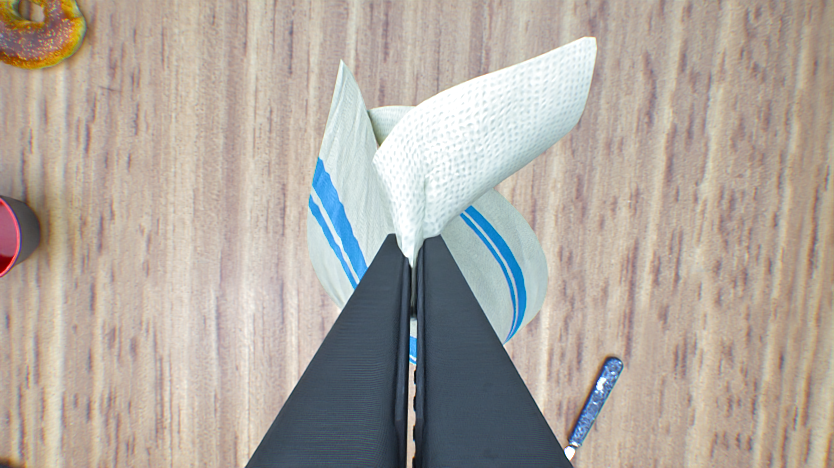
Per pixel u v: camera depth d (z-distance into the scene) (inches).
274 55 24.45
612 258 24.83
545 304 25.07
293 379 25.62
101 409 25.94
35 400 25.98
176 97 24.70
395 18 24.21
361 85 24.47
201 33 24.45
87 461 26.17
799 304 24.81
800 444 25.32
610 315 25.04
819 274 24.68
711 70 24.08
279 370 25.60
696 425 25.36
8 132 24.99
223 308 25.42
